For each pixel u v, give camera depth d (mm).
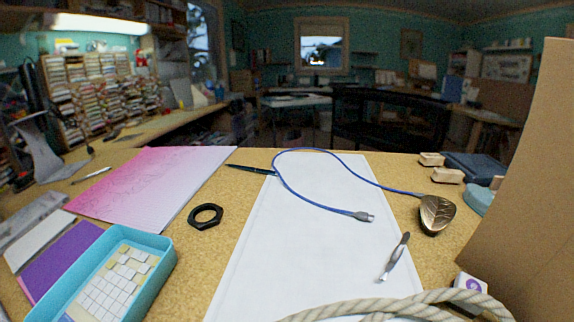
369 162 380
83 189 303
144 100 1074
